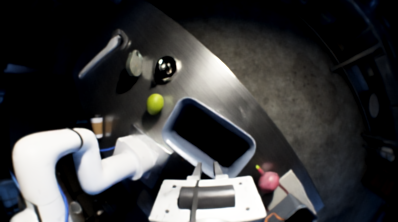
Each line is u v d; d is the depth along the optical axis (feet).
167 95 1.651
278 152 1.328
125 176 1.226
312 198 1.157
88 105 2.077
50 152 0.384
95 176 0.860
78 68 2.238
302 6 2.817
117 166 1.147
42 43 7.090
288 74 3.731
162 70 1.523
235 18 4.137
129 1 1.901
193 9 4.527
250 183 0.552
